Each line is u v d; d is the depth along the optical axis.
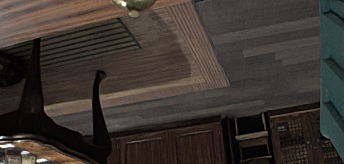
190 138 3.836
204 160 3.710
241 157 3.931
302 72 3.126
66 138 2.153
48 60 2.673
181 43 2.598
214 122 3.825
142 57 2.736
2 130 1.917
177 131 3.898
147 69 2.905
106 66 2.821
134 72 2.935
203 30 2.470
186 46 2.638
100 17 0.701
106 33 2.421
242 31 2.515
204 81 3.154
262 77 3.166
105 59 2.727
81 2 0.656
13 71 2.671
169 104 3.561
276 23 2.447
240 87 3.319
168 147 3.856
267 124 4.195
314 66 3.038
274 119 3.812
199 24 2.405
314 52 2.825
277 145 3.705
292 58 2.894
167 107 3.625
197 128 3.851
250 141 3.961
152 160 3.857
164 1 0.671
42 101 1.925
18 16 0.675
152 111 3.694
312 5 2.279
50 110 3.511
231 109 3.778
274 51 2.781
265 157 3.852
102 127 2.679
